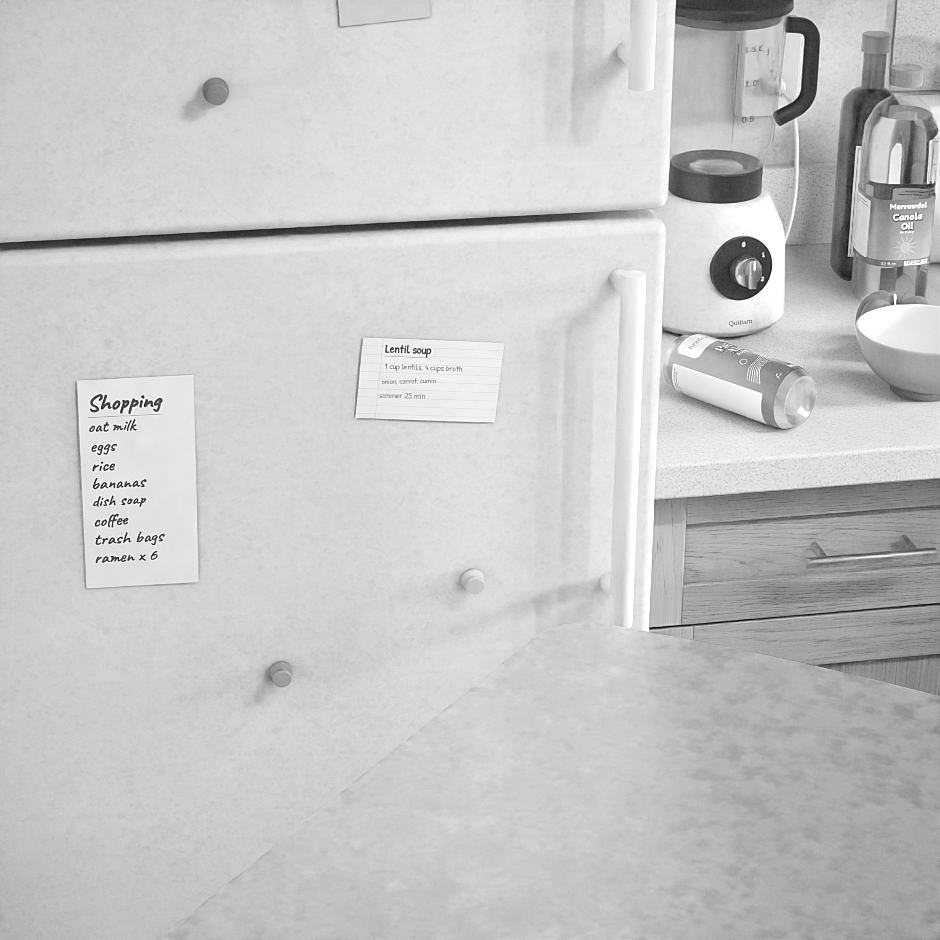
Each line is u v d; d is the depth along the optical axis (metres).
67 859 2.195
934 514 2.394
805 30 2.540
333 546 2.117
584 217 2.059
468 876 1.509
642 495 2.156
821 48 2.812
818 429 2.349
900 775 1.627
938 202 2.838
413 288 2.032
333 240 2.005
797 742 1.668
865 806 1.590
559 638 1.811
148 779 2.177
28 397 2.006
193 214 1.969
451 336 2.057
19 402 2.006
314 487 2.090
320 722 2.188
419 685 2.192
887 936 1.451
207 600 2.115
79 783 2.165
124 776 2.171
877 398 2.426
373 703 2.190
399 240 2.014
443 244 2.022
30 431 2.018
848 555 2.340
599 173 2.022
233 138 1.949
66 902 2.213
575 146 2.008
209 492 2.073
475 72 1.966
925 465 2.320
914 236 2.631
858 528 2.383
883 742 1.669
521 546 2.153
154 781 2.179
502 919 1.465
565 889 1.496
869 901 1.486
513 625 2.185
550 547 2.160
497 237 2.030
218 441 2.055
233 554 2.101
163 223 1.967
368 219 2.001
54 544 2.065
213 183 1.961
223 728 2.171
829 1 2.790
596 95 1.994
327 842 1.545
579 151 2.011
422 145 1.982
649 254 2.062
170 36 1.905
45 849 2.186
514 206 2.020
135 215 1.959
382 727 2.202
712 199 2.541
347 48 1.937
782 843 1.547
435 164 1.991
